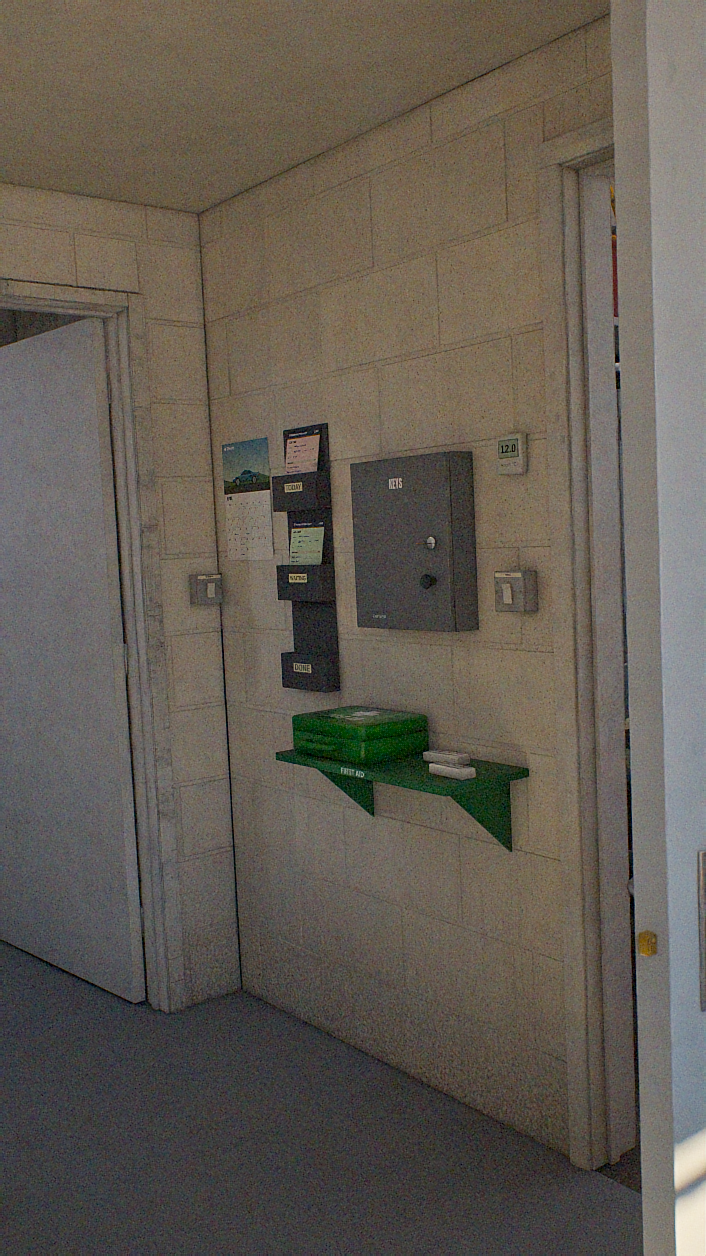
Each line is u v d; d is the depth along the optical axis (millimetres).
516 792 2555
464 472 2556
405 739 2694
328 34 2220
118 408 3291
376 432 2826
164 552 3347
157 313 3302
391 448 2786
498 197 2444
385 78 2445
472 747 2654
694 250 1004
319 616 3070
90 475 3383
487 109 2447
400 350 2731
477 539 2583
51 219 3095
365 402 2850
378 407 2812
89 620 3461
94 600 3429
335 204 2875
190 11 2098
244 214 3191
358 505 2768
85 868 3613
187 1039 3218
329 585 2995
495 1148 2575
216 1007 3432
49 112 2548
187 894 3432
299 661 3082
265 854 3392
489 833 2635
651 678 1011
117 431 3308
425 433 2687
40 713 3738
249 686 3380
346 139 2807
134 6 2069
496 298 2474
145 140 2751
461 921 2737
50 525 3581
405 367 2722
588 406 2358
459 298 2561
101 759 3482
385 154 2713
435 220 2600
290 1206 2387
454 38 2263
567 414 2340
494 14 2167
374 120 2688
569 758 2406
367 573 2763
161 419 3322
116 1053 3150
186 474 3379
